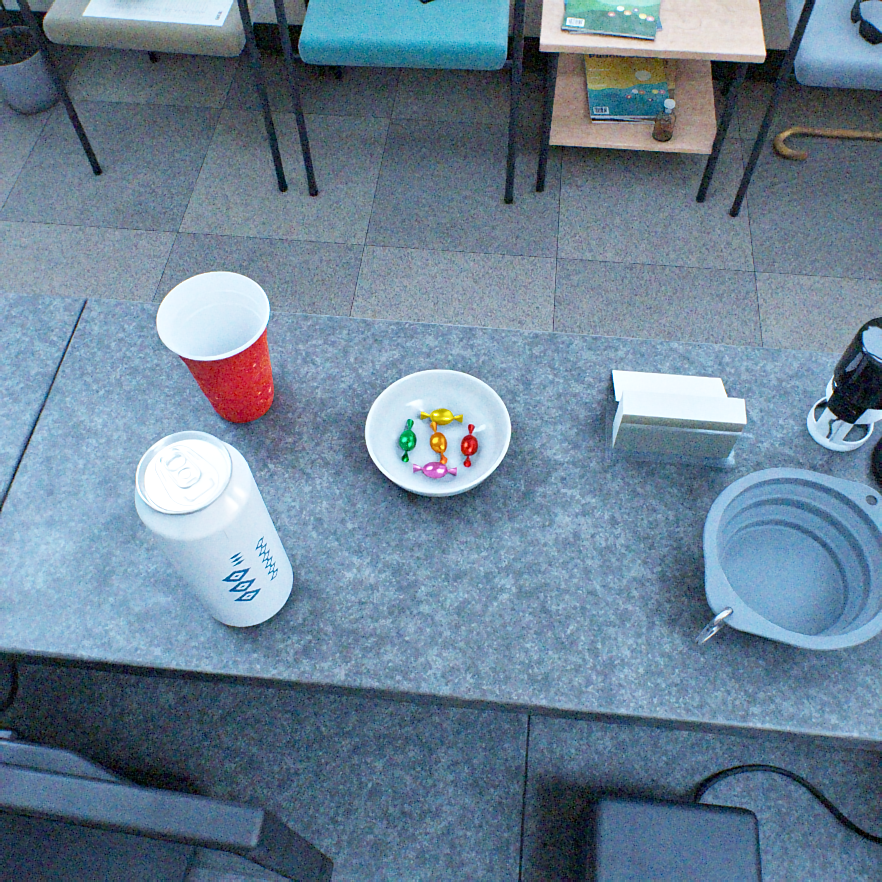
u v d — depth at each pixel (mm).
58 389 716
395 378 717
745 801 850
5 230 2288
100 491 665
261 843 476
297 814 849
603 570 626
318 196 2339
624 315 2112
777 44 2470
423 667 591
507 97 2543
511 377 716
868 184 2336
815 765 867
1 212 2323
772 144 2423
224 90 2576
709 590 561
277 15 1902
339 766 872
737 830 714
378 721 895
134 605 617
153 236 2270
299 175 2383
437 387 687
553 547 636
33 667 929
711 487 660
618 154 2410
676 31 1948
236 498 482
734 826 715
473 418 682
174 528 472
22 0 1969
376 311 2129
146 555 637
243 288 639
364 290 2164
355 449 682
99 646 602
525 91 2556
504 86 2569
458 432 679
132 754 881
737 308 2119
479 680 586
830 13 1972
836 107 2500
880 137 2405
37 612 615
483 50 1933
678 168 2377
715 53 1910
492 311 2124
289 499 660
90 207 2329
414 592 619
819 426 673
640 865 701
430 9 2000
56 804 479
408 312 2126
